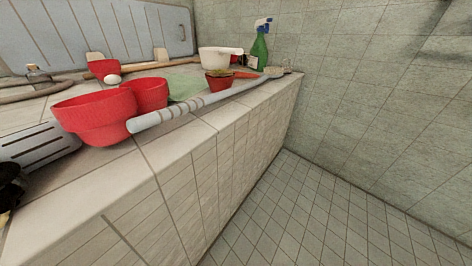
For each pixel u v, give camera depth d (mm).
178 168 201
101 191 145
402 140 457
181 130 236
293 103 644
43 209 130
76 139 179
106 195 141
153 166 172
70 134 174
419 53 376
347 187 600
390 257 413
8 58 444
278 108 485
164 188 193
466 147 376
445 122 385
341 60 494
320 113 605
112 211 146
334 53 501
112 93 221
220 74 371
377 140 501
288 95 528
